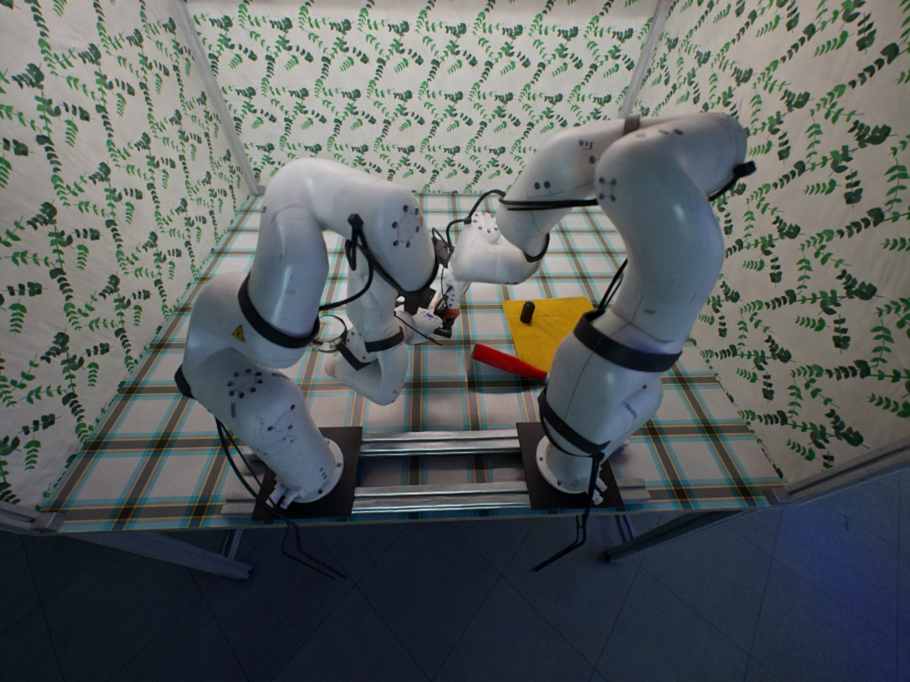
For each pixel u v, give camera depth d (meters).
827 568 1.402
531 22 1.101
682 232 0.297
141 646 1.194
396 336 0.606
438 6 1.065
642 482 0.691
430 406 0.834
